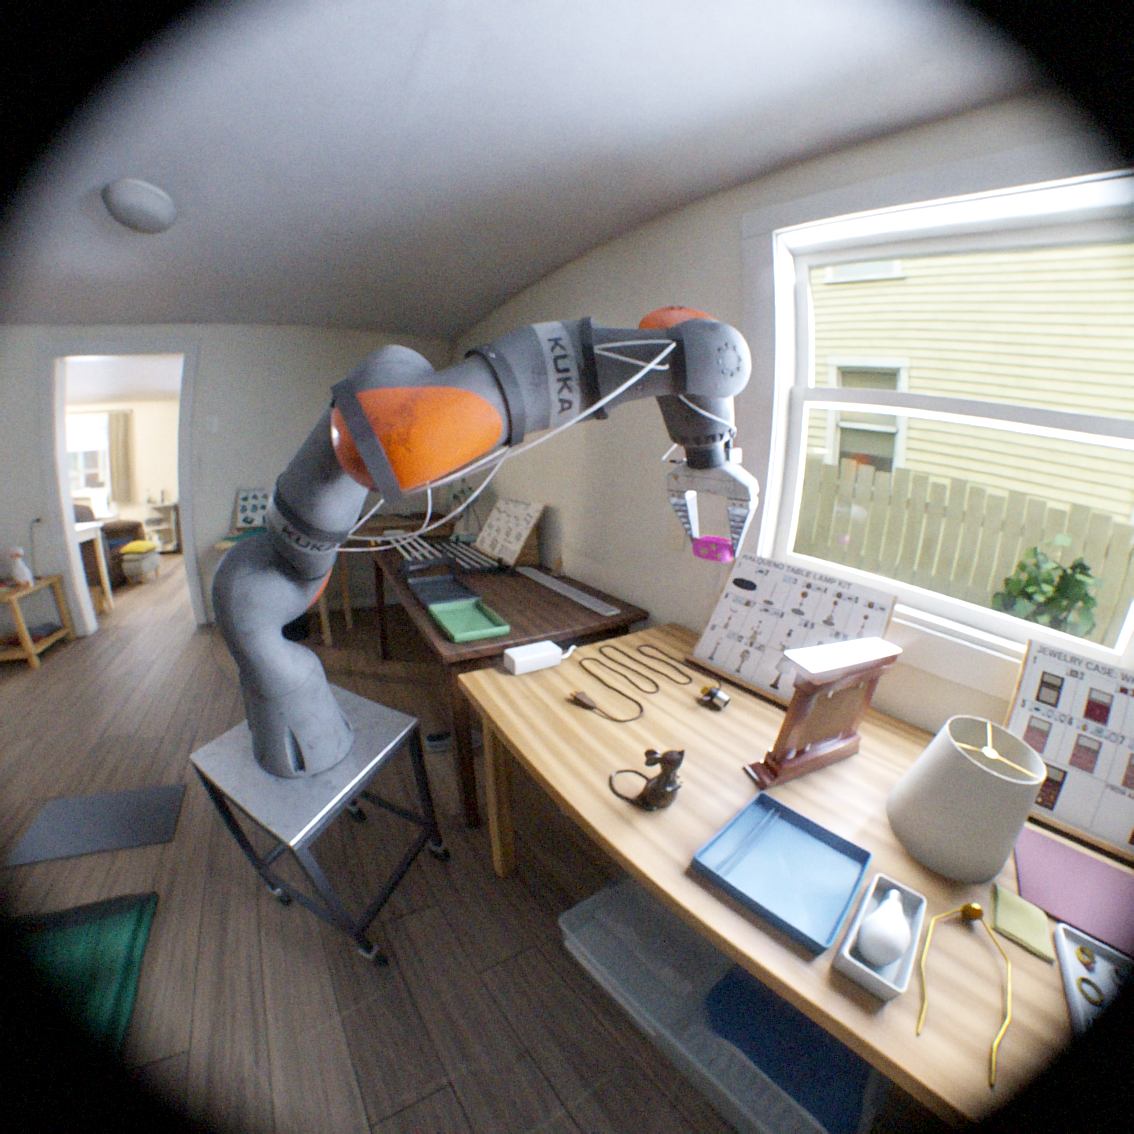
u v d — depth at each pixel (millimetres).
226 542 1556
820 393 812
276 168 557
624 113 541
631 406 1269
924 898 212
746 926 259
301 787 493
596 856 1010
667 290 1064
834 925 232
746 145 575
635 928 613
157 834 557
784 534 958
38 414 815
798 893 285
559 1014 483
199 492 1767
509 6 253
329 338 2087
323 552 455
